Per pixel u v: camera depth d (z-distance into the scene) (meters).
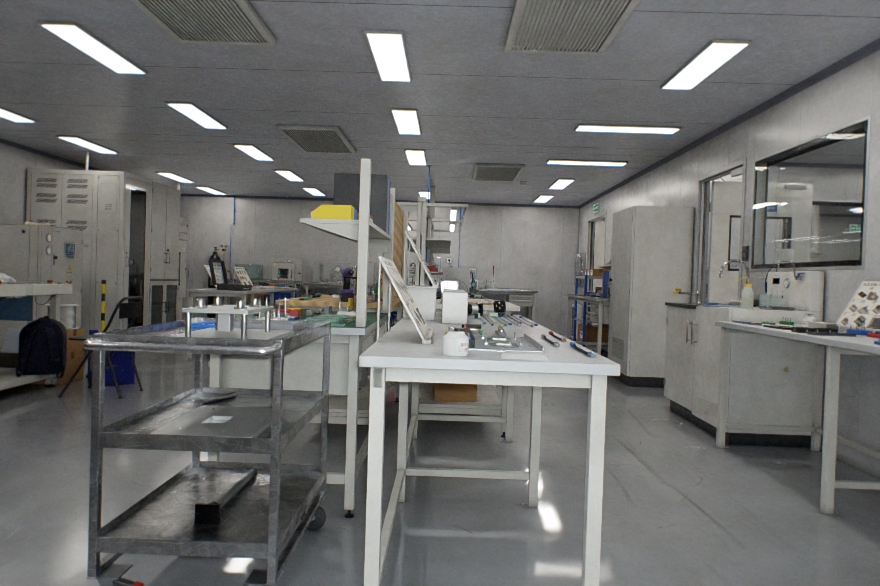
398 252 4.904
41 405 4.709
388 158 7.907
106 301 7.969
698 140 6.357
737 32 3.655
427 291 3.328
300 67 4.531
